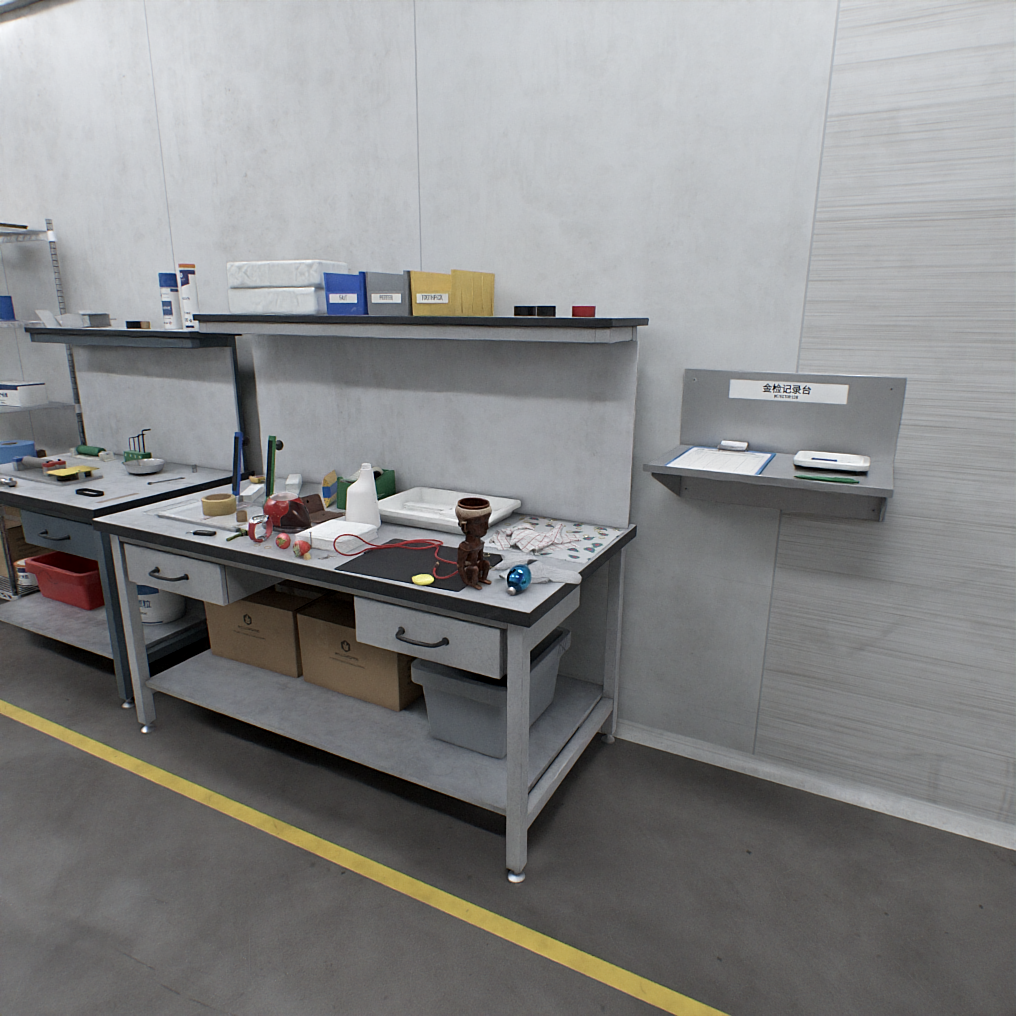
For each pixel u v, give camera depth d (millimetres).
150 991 1485
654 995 1483
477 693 1871
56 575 2876
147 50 2678
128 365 2994
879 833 1952
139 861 1836
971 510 1794
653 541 2208
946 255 1693
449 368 2275
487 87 2110
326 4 2289
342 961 1557
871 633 1975
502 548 1931
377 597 1761
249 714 2164
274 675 2396
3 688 2669
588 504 2163
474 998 1475
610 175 2007
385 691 2185
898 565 1902
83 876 1786
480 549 1680
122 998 1470
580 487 2162
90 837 1918
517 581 1613
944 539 1837
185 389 2867
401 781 2155
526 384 2164
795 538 2009
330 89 2356
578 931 1636
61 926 1641
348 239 2464
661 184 1950
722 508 2085
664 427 2107
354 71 2300
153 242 2904
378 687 2196
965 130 1622
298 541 1854
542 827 1966
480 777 1877
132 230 2943
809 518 1979
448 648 1695
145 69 2705
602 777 2180
